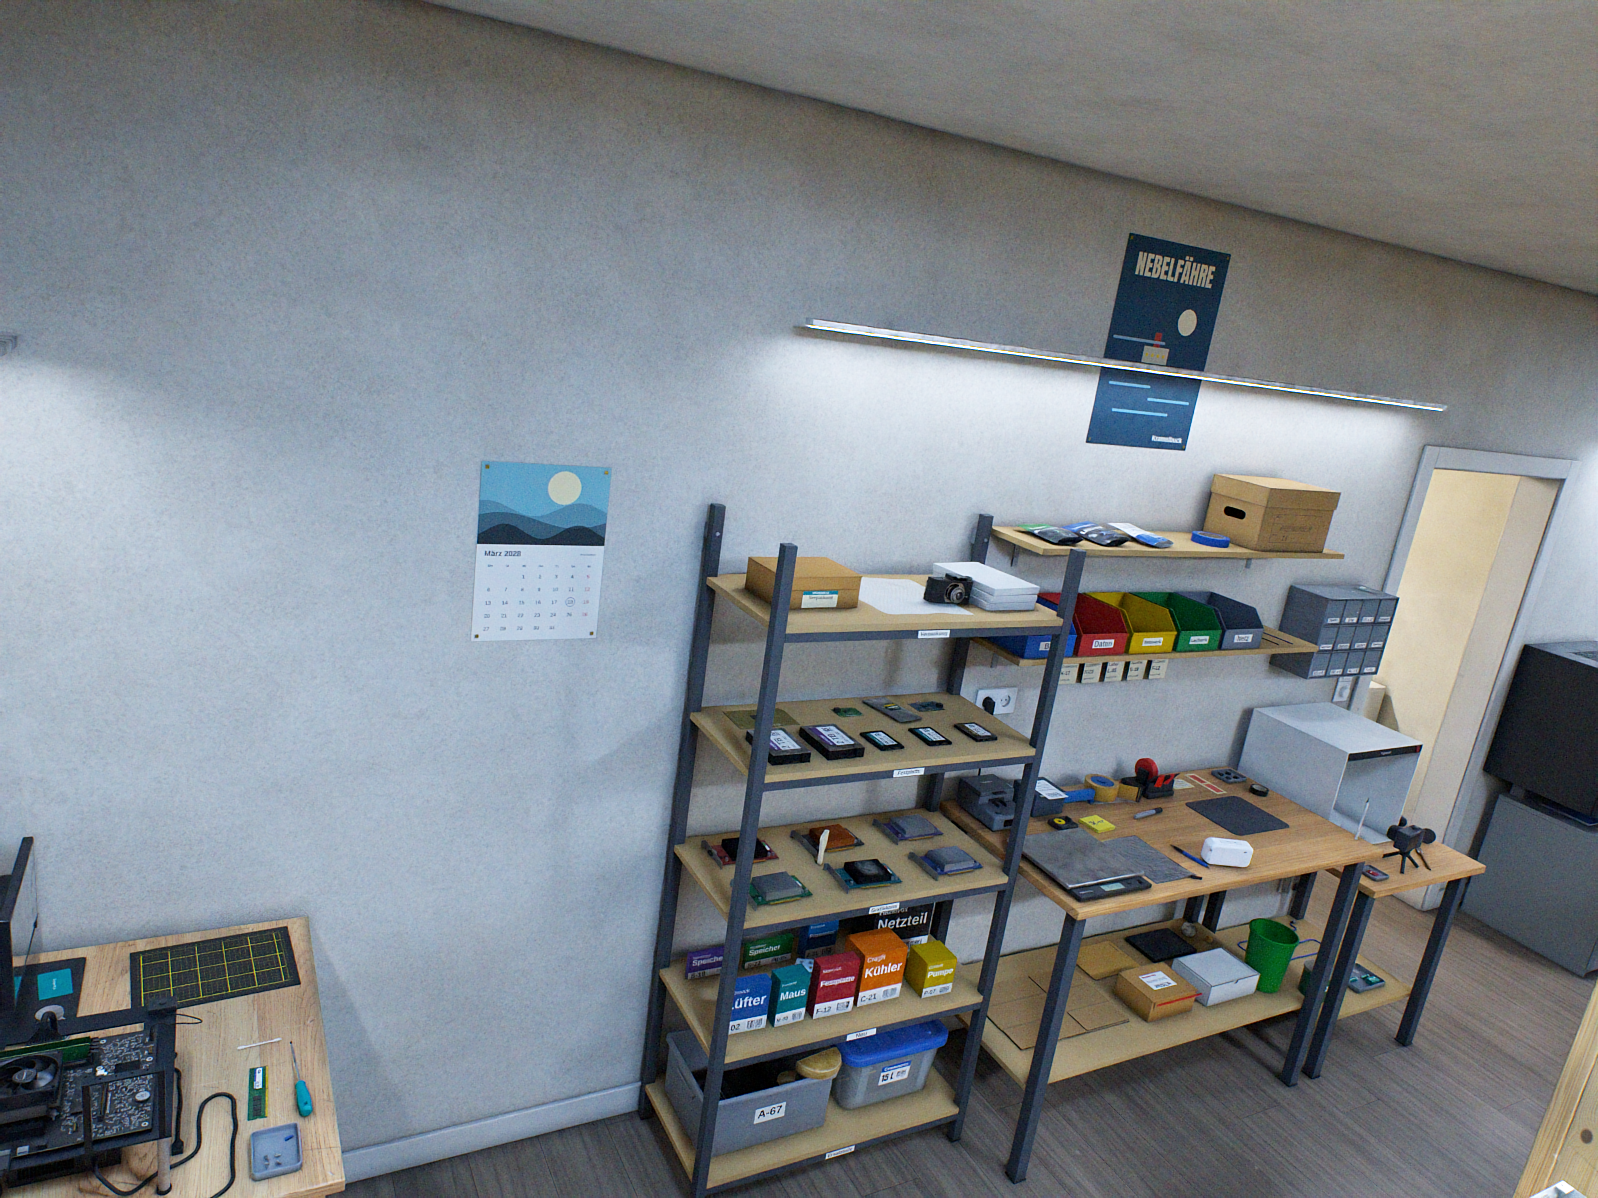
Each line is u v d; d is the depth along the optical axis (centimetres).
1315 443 362.2
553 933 278.5
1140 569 340.6
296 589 224.0
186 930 234.3
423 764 248.4
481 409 230.7
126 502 205.0
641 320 241.3
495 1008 277.1
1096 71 183.5
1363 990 383.4
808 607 247.3
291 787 235.7
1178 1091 348.4
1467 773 474.9
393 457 225.2
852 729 275.8
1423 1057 384.7
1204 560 353.5
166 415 203.8
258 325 206.5
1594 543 469.2
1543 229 278.8
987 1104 330.2
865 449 279.2
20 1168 157.9
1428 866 362.5
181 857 229.2
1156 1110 338.2
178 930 233.5
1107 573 334.3
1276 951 351.1
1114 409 315.2
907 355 276.7
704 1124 265.3
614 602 258.8
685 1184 284.8
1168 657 321.5
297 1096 190.4
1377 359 364.3
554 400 237.5
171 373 202.2
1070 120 227.2
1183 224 306.8
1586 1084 187.8
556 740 262.5
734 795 292.5
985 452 297.9
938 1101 311.4
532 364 232.9
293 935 236.4
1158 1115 336.1
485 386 229.7
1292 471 360.9
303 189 203.3
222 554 215.5
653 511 256.5
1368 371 363.9
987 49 179.3
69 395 195.8
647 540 258.0
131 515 206.0
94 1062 178.1
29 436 194.8
